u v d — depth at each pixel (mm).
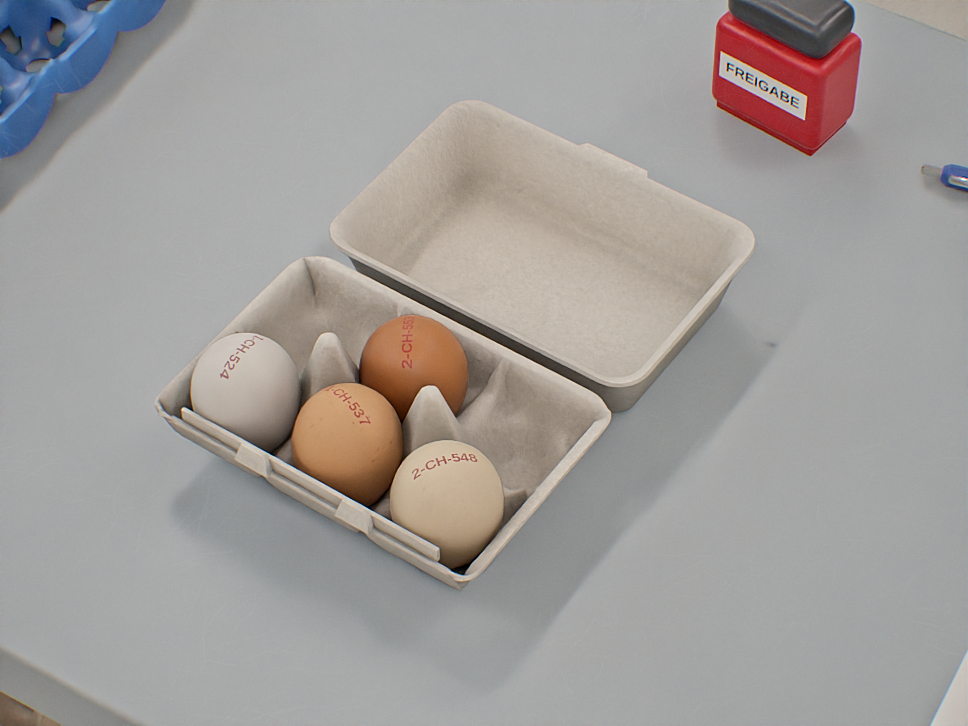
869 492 1017
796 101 1120
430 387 976
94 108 1169
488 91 1173
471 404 1021
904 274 1094
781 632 973
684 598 984
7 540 1007
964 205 1121
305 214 1122
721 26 1125
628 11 1207
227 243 1112
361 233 1080
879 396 1049
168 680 963
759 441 1035
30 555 1002
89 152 1150
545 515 1011
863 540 1001
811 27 1094
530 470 1023
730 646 969
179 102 1171
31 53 1188
